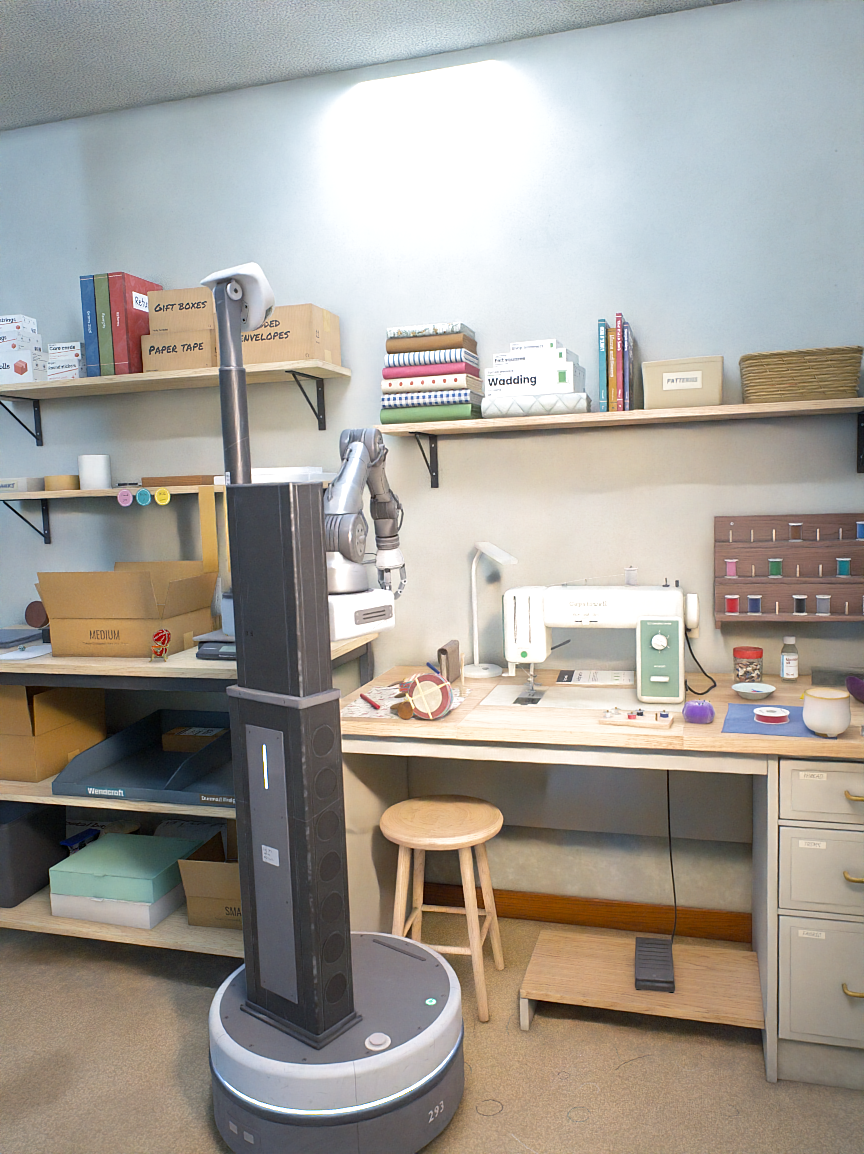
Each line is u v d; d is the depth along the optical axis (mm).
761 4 2177
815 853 1788
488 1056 1986
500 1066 1950
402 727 1979
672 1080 1885
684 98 2249
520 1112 1805
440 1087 1703
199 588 2410
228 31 2250
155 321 2509
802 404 2048
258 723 1668
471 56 2383
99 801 2279
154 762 2576
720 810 2374
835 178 2174
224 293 1710
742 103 2213
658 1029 2061
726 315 2277
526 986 2079
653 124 2275
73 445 2861
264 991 1742
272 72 2478
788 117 2188
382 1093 1612
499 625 2533
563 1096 1848
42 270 2822
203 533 2492
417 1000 1792
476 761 2550
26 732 2428
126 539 2845
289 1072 1592
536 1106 1821
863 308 2188
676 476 2354
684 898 2472
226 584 2762
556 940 2284
